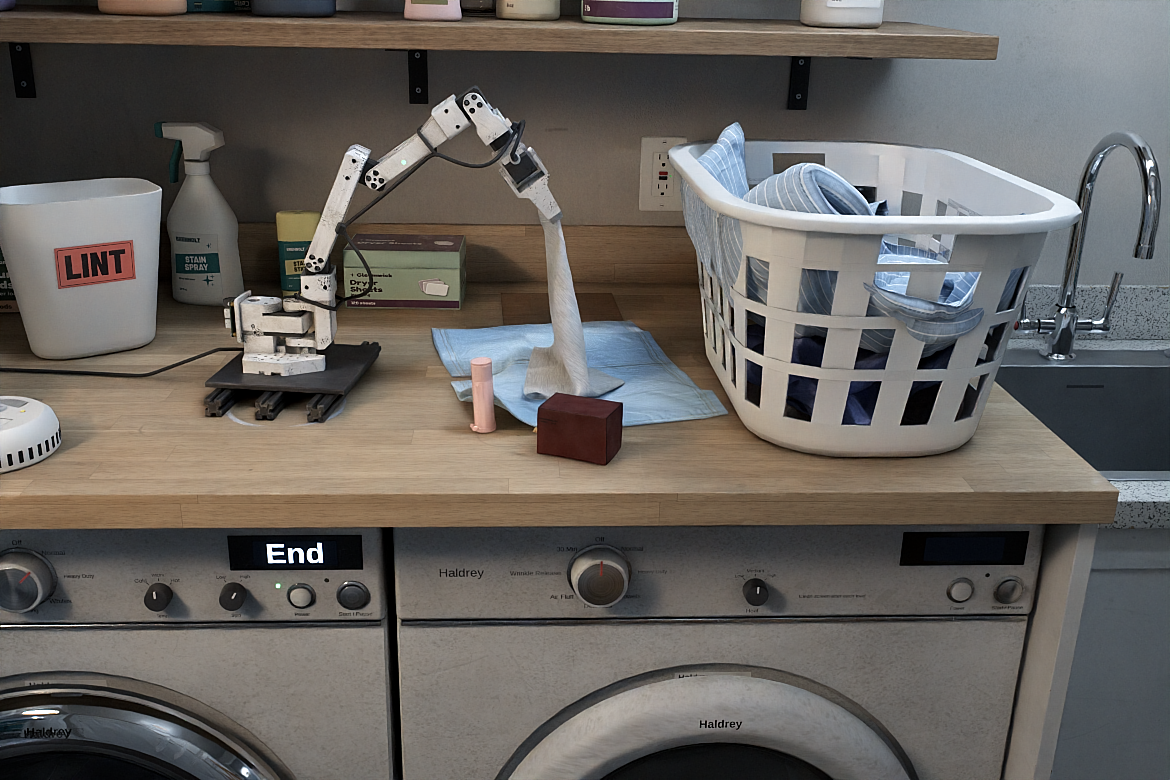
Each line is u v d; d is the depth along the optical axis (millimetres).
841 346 1133
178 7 1443
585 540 1207
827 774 1282
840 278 1098
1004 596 1252
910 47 1403
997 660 1291
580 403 1188
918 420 1243
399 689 1268
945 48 1405
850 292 1105
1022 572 1247
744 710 1242
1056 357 1794
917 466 1184
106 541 1178
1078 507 1142
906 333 1127
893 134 1798
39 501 1082
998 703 1311
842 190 1090
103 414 1271
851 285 1101
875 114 1786
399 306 1675
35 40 1348
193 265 1653
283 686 1255
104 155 1746
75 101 1717
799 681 1298
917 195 1833
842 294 1106
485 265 1818
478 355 1458
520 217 1812
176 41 1356
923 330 1123
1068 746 1486
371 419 1273
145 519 1094
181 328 1569
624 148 1783
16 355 1450
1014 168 1826
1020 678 1310
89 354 1444
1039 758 1269
